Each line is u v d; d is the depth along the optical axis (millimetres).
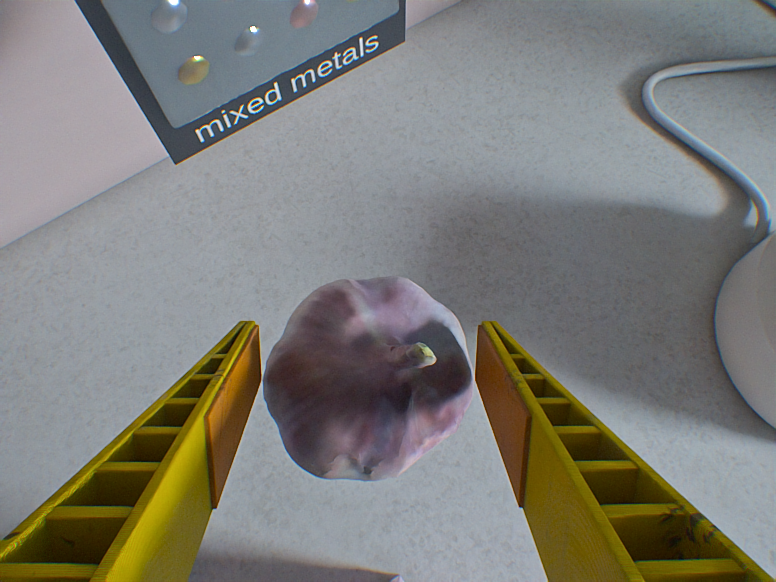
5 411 302
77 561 81
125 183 348
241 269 326
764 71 361
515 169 342
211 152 353
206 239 333
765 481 278
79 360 311
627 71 364
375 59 374
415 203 337
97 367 309
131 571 75
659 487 86
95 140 312
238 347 139
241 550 275
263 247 330
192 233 335
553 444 98
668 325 306
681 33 374
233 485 286
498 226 330
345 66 175
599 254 322
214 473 112
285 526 278
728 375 296
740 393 288
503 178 340
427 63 371
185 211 340
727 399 292
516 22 381
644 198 333
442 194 338
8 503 286
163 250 332
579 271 319
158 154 346
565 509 90
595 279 317
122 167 338
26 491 288
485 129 353
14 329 318
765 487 277
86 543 80
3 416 301
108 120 307
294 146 353
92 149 316
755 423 287
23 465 292
